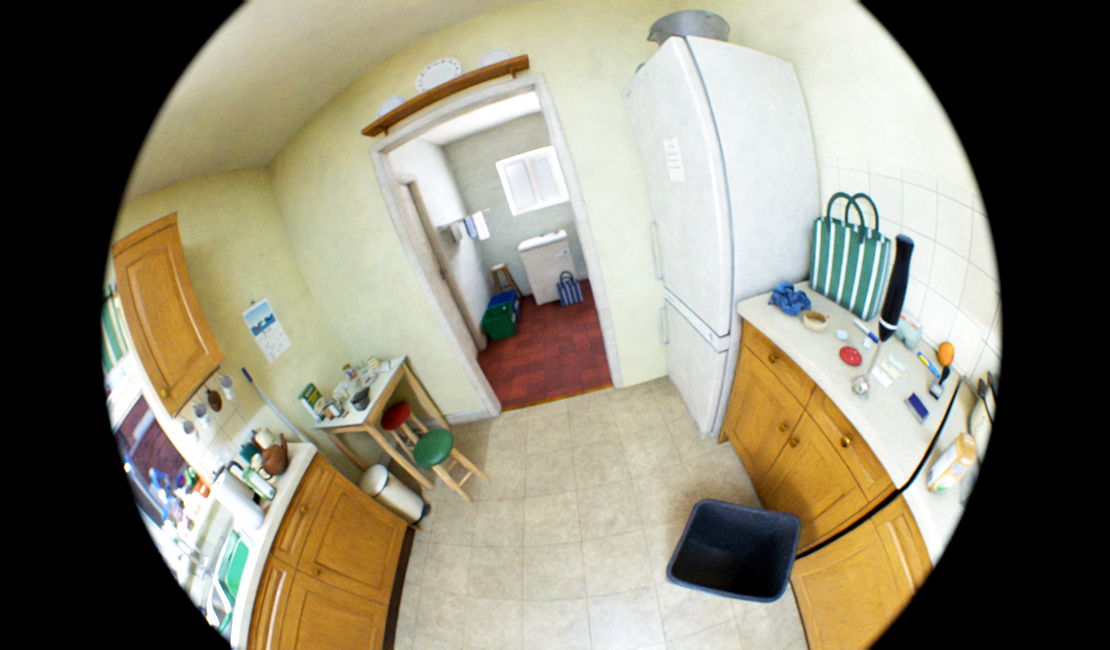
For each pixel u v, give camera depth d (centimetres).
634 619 57.1
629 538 93.5
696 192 72.5
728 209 65.3
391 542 89.9
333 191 105.7
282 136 70.2
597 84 89.7
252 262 83.4
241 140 40.2
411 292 142.4
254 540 25.5
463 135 271.0
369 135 89.0
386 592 65.1
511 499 129.4
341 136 89.3
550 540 102.8
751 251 70.8
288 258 115.2
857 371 33.6
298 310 122.8
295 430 93.6
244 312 76.9
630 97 82.1
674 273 117.0
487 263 378.1
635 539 92.0
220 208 50.4
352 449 141.0
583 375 209.0
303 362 120.5
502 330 296.4
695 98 47.4
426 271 139.0
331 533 60.5
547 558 94.2
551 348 257.0
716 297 83.0
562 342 260.6
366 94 78.9
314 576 38.4
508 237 360.2
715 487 99.0
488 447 169.0
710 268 81.6
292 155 85.5
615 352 166.3
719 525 63.0
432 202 234.7
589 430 160.1
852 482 26.1
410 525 111.5
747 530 55.4
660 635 46.2
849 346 40.2
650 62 53.6
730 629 35.2
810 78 28.1
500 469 150.3
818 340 48.0
